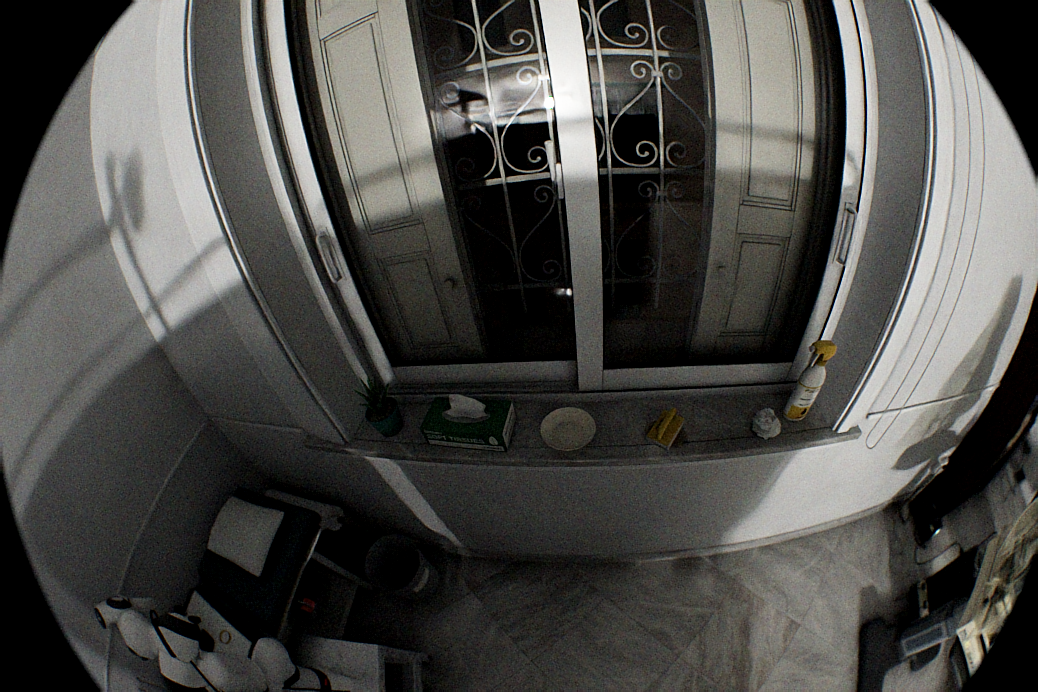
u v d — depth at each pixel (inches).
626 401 34.80
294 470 46.48
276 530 35.61
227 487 42.83
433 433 32.02
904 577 27.80
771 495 36.34
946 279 12.67
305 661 26.80
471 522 47.28
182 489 32.36
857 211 17.89
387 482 41.98
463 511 44.72
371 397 32.01
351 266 30.23
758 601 40.81
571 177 21.53
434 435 32.23
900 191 12.14
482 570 56.01
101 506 14.23
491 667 40.81
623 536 46.10
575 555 53.03
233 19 8.30
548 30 14.36
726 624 39.57
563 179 21.72
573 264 26.11
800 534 46.42
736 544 47.86
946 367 18.20
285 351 26.39
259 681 13.18
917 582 23.46
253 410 36.00
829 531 45.49
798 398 26.50
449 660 41.92
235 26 9.13
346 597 44.92
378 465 39.01
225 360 29.83
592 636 43.70
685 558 51.67
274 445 41.70
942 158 6.29
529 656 42.09
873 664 17.24
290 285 26.25
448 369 37.58
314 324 29.96
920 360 18.85
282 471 48.32
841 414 24.45
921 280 13.19
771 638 34.29
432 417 32.91
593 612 47.19
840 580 36.51
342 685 23.31
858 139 13.52
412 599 49.69
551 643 43.64
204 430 39.64
